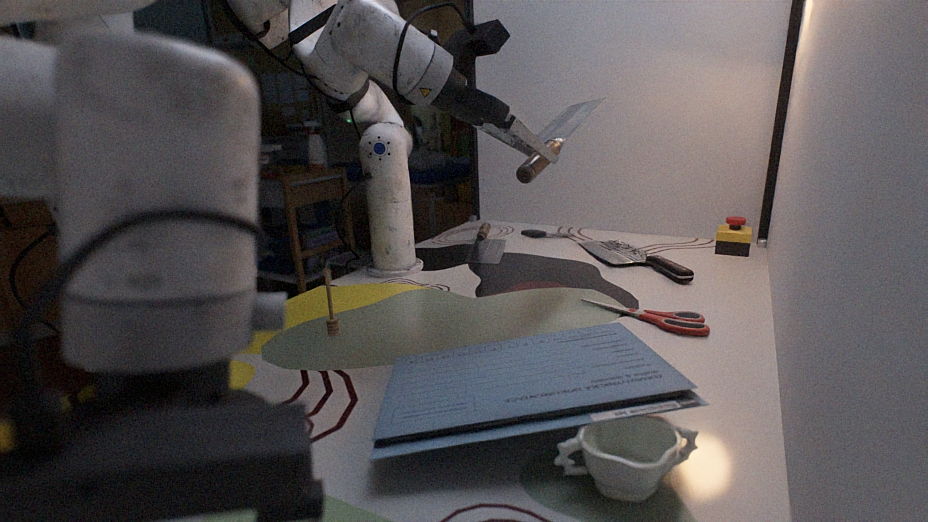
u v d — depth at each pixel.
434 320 0.805
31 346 0.140
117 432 0.164
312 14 0.685
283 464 0.168
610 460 0.403
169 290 0.192
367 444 0.510
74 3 0.305
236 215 0.204
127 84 0.175
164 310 0.192
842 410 0.286
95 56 0.174
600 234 1.300
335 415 0.561
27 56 0.214
